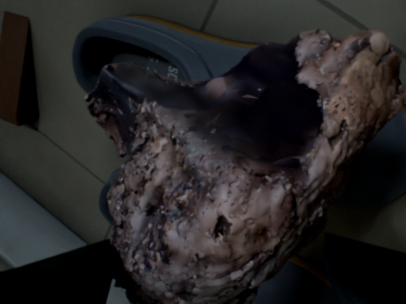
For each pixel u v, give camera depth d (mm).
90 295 113
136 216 112
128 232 113
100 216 535
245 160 94
